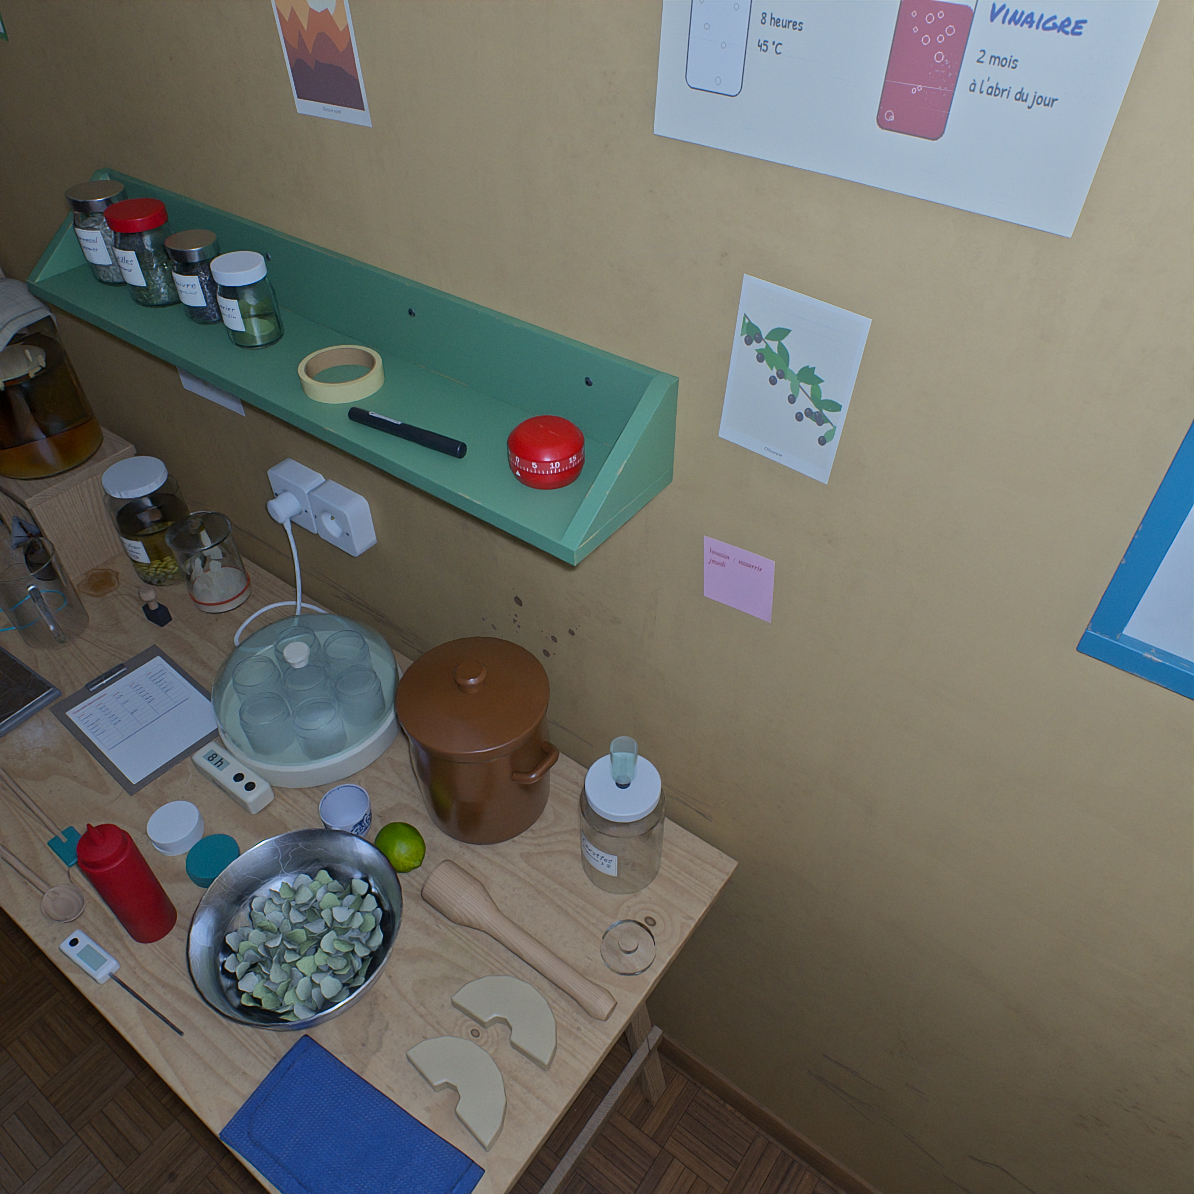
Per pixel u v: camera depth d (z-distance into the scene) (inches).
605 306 31.58
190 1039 39.93
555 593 43.27
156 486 56.27
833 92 23.06
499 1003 40.11
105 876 38.92
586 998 39.96
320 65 33.23
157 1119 65.09
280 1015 39.55
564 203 30.17
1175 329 21.52
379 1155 36.33
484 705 41.50
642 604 39.72
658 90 25.72
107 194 42.25
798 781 40.10
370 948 41.68
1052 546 26.53
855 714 35.51
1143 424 23.14
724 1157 63.21
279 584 60.63
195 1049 39.63
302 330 41.38
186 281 40.19
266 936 42.14
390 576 52.40
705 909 44.19
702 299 29.02
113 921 43.83
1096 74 19.62
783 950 49.29
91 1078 67.06
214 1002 37.60
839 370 27.44
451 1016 40.58
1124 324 22.12
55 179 49.95
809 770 39.20
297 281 40.93
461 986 41.53
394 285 37.05
